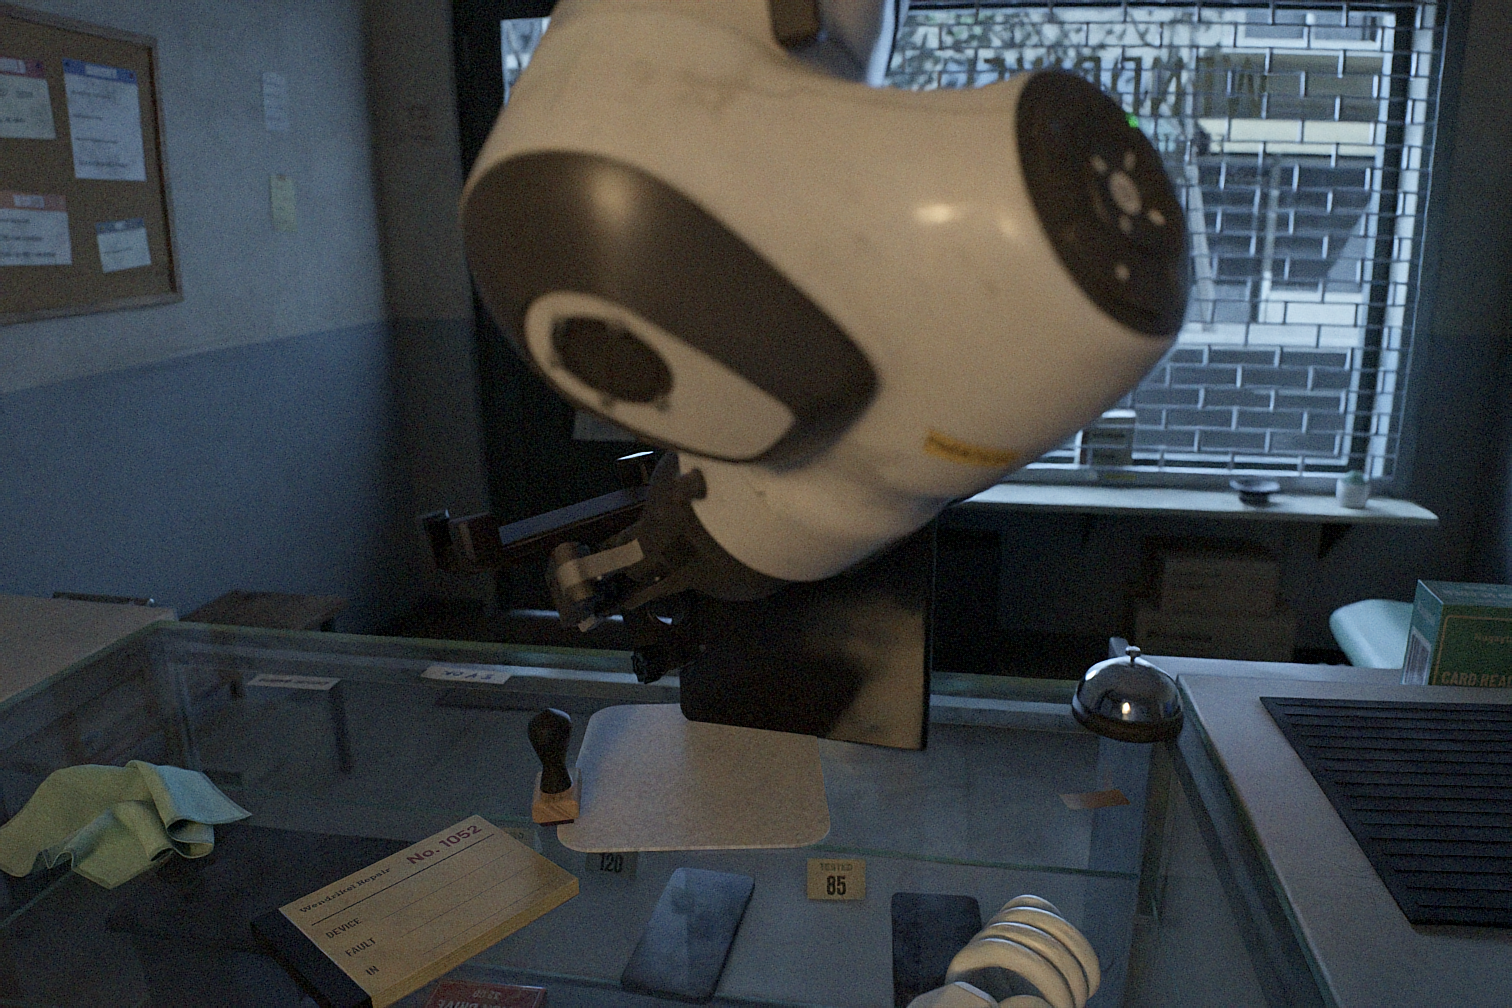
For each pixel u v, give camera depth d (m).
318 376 2.959
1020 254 0.218
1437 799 0.678
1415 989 0.508
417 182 3.239
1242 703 0.838
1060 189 0.228
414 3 3.090
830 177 0.225
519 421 3.446
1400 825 0.650
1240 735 0.785
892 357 0.247
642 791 0.707
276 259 2.742
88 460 2.131
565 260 0.227
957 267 0.225
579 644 3.361
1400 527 3.005
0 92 1.842
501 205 0.232
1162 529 3.130
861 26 0.273
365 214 3.162
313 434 2.947
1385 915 0.568
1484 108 2.666
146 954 0.869
